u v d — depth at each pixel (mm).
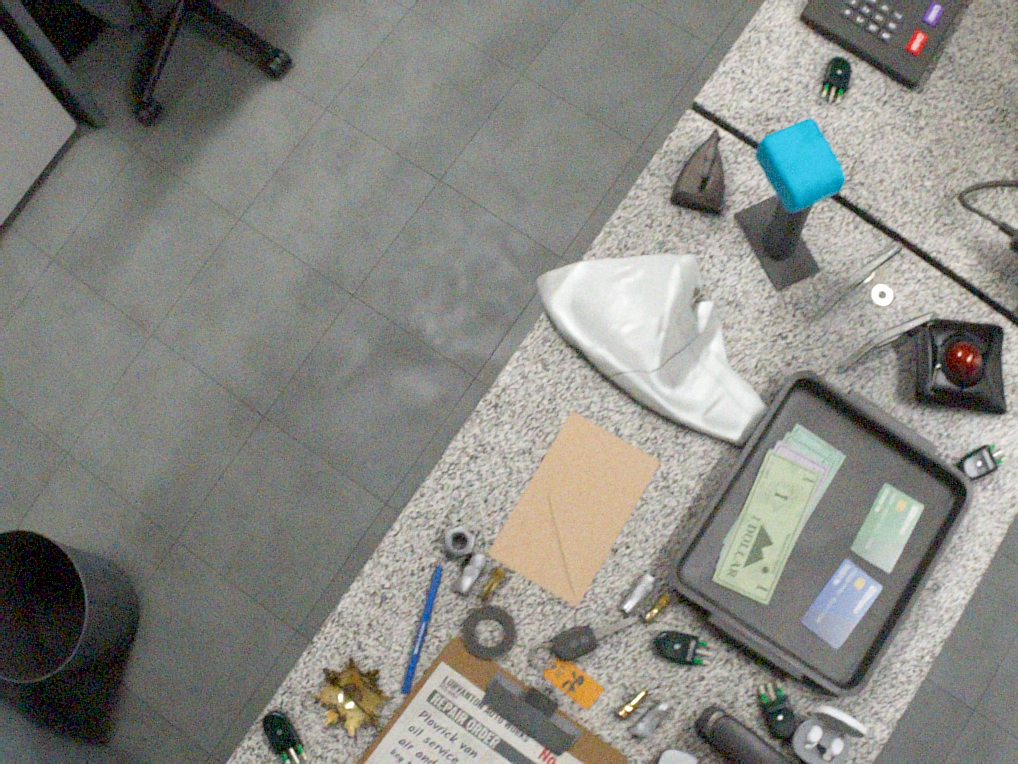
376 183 2253
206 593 2065
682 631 1129
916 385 1157
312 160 2264
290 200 2244
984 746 2000
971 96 1271
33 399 2148
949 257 1223
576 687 1115
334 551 2086
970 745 2001
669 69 2316
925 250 1225
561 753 1094
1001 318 1207
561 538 1148
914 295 1212
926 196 1239
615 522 1153
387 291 2201
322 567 2079
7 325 2183
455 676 1114
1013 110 1268
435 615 1132
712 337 1194
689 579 1138
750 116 1259
